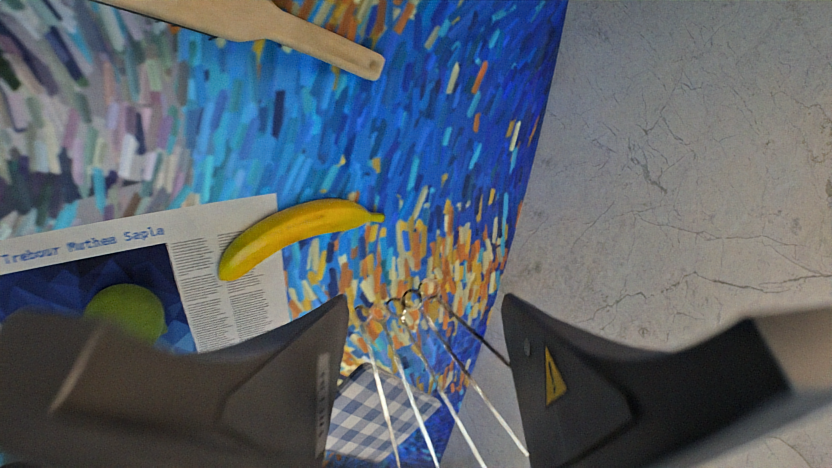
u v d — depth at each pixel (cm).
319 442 10.5
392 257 44.6
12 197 20.5
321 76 31.1
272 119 30.4
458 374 64.2
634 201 39.2
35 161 20.7
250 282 35.6
